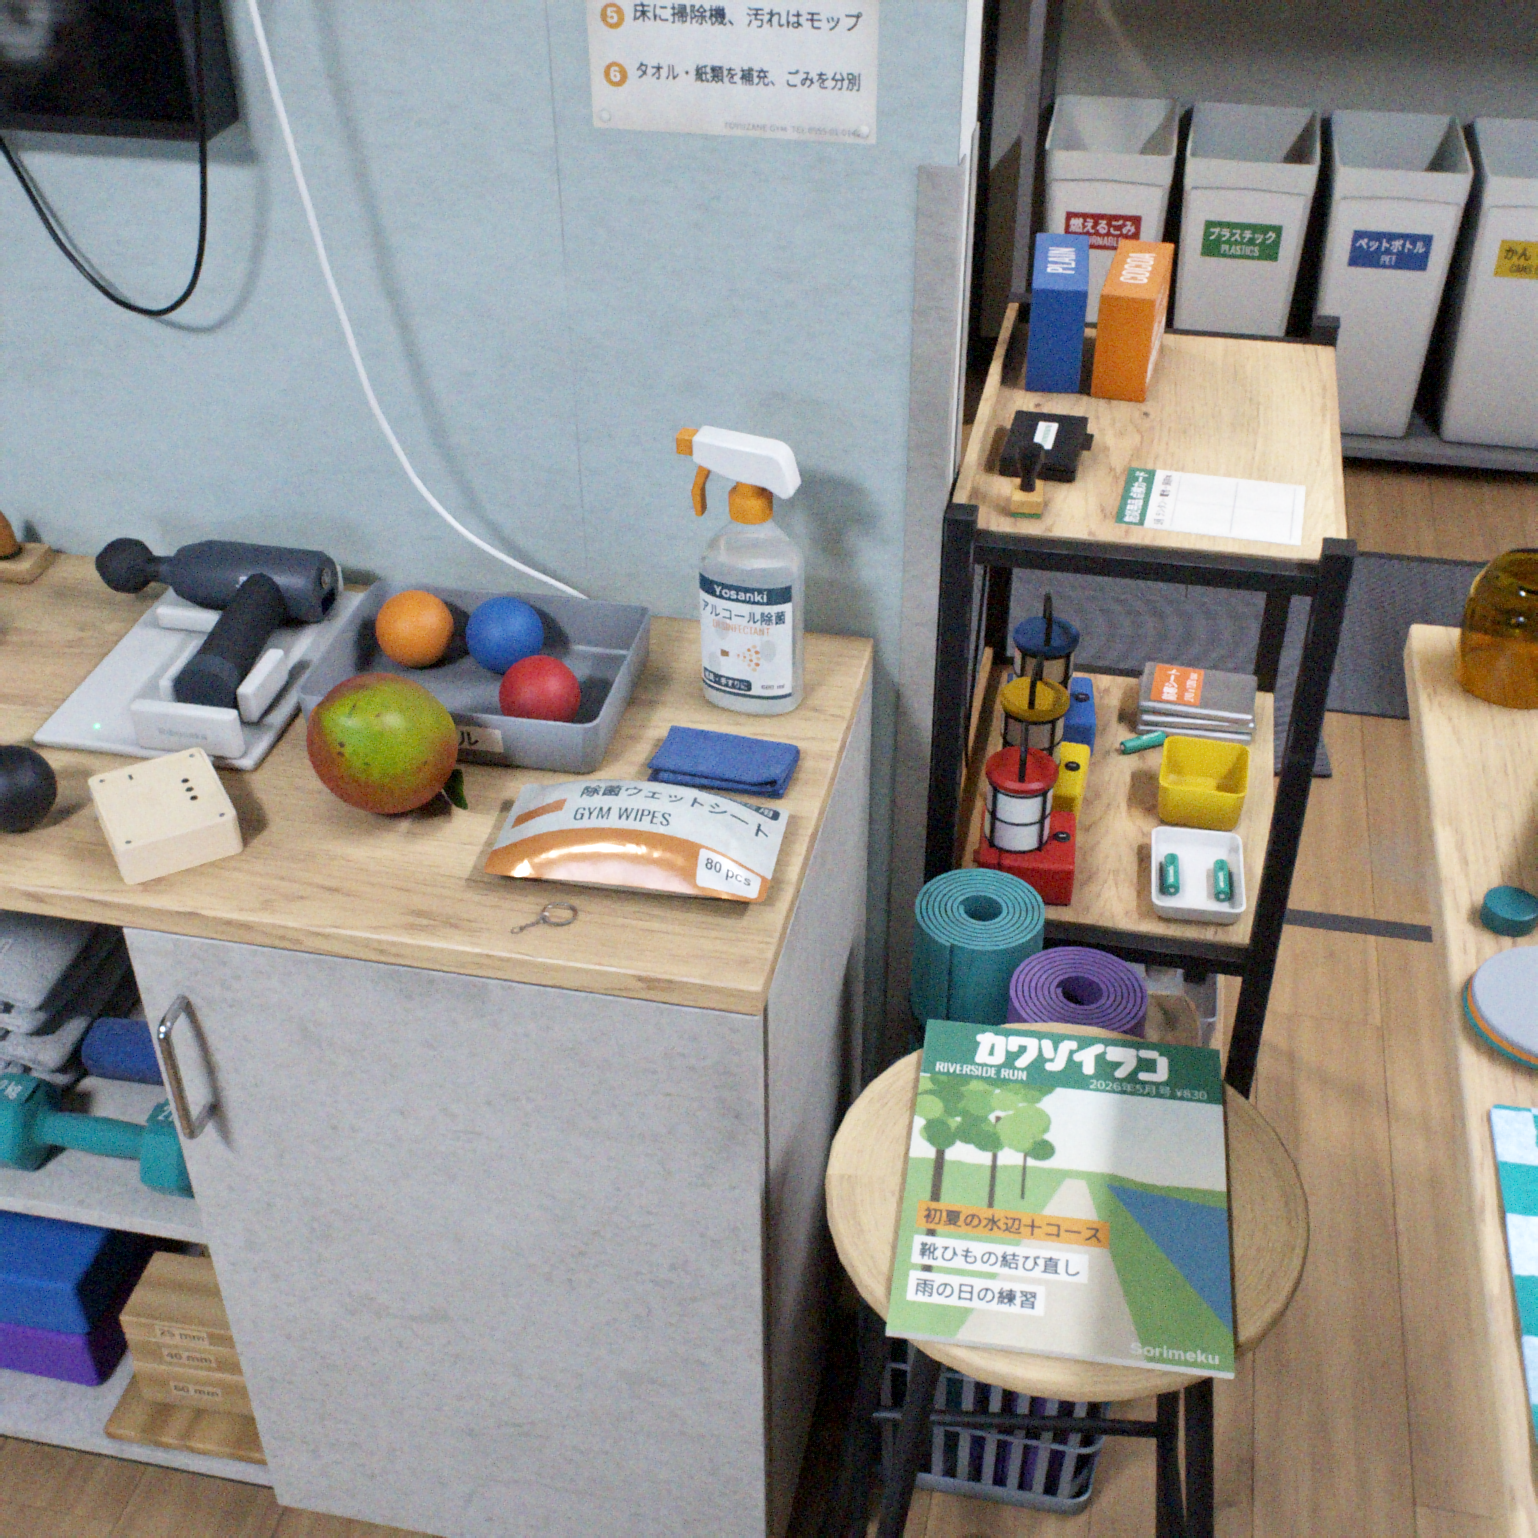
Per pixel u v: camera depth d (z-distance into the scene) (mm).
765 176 1400
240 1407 1795
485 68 1397
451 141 1435
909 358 1459
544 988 1298
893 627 1601
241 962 1346
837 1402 1933
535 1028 1322
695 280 1458
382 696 1323
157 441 1648
